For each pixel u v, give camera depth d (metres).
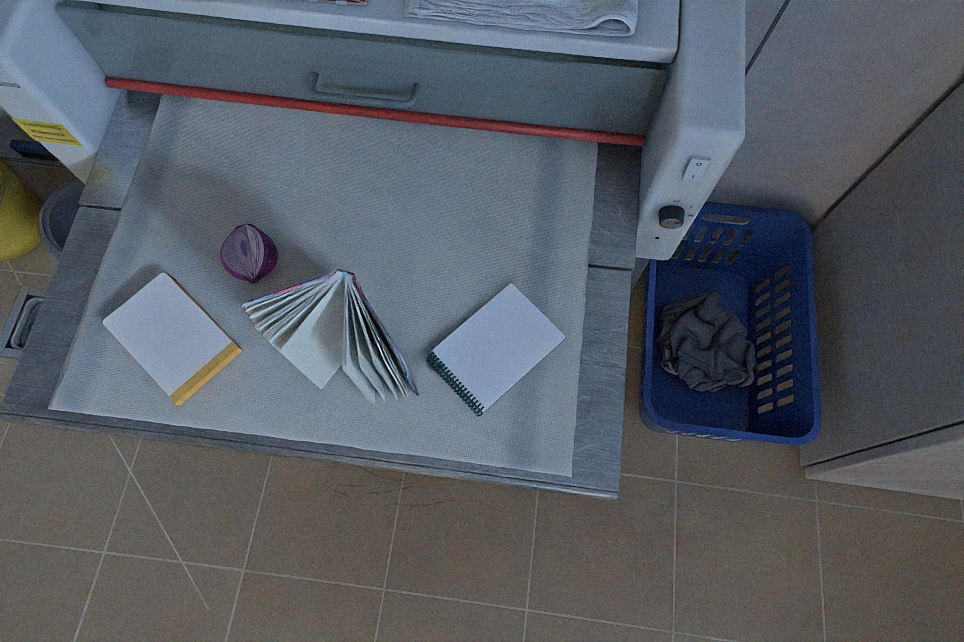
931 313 1.178
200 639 1.500
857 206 1.482
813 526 1.577
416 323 0.874
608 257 0.909
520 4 0.805
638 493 1.605
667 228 0.907
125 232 0.924
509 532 1.574
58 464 1.637
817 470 1.517
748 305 1.764
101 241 0.921
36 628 1.511
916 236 1.250
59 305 0.888
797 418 1.455
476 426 0.826
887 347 1.298
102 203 0.942
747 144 1.440
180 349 0.845
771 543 1.564
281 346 0.708
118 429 0.830
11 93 0.852
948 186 1.177
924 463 1.258
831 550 1.559
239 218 0.931
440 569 1.547
